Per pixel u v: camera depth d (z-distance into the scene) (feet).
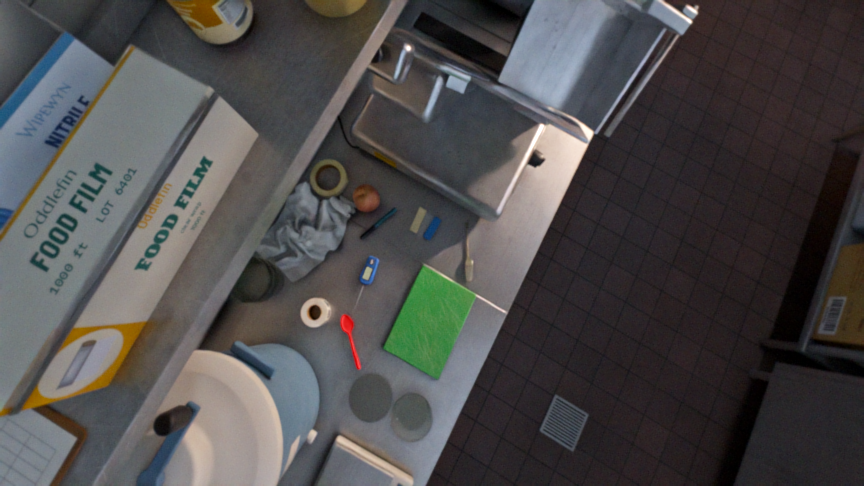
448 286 3.164
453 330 3.101
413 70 2.504
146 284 1.177
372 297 3.181
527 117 3.088
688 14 2.097
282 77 1.429
